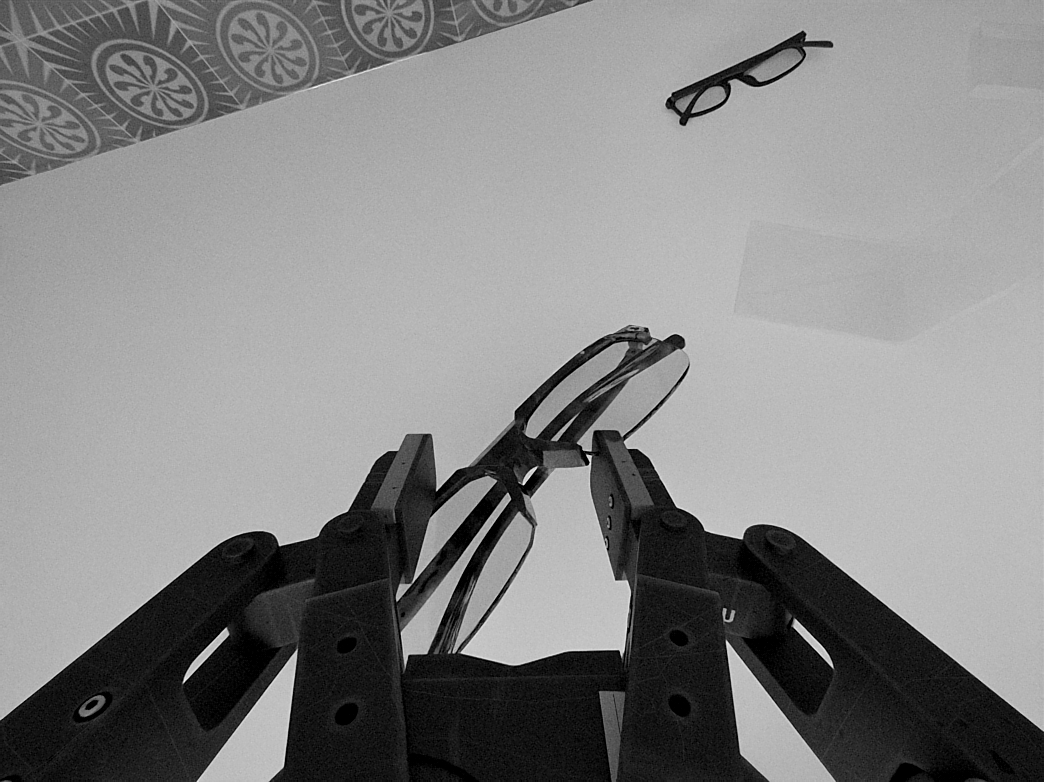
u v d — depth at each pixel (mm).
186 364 380
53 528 352
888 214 345
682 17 423
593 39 428
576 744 51
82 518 352
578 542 306
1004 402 299
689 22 420
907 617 273
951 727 52
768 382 321
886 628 64
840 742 65
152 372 381
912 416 304
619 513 97
